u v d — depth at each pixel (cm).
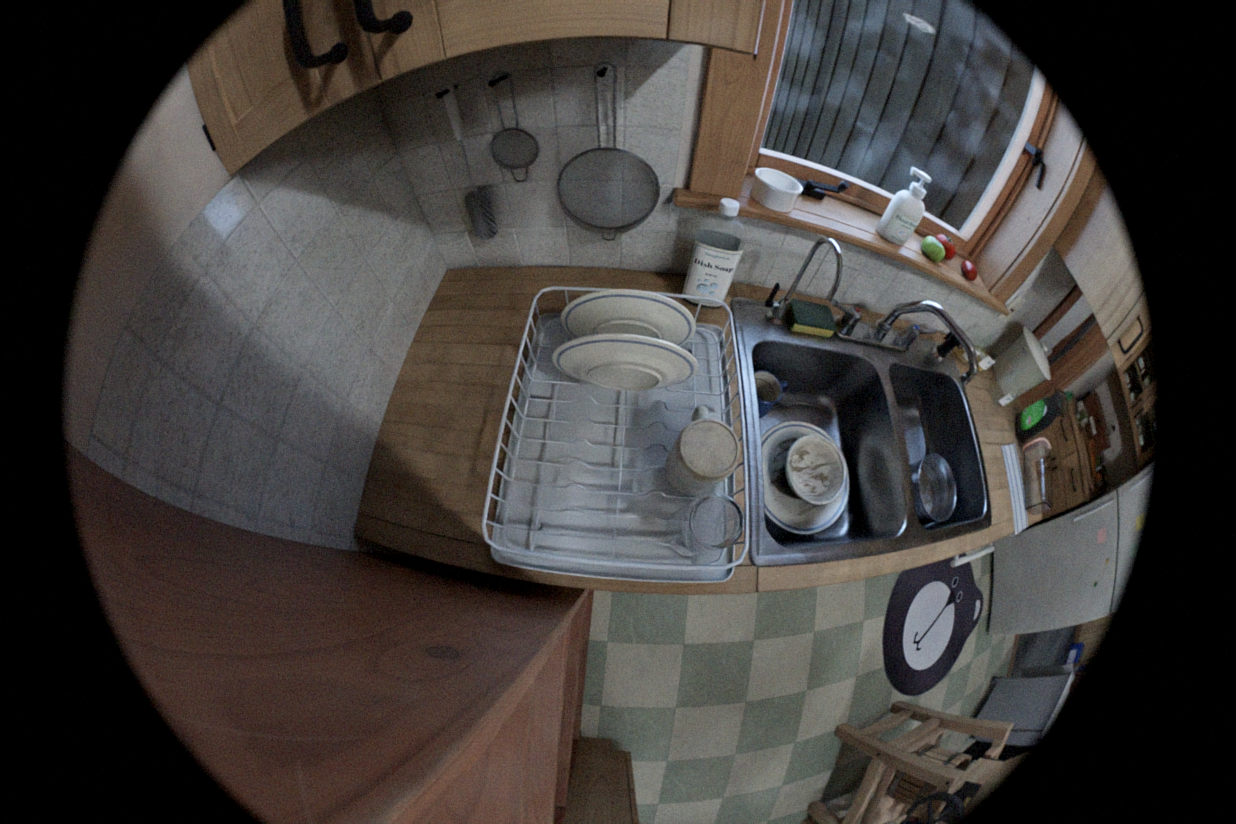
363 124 30.6
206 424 17.9
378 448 51.8
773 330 62.3
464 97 34.3
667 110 37.0
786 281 65.9
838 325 61.1
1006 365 53.7
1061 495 57.1
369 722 5.8
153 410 10.0
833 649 102.9
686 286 60.9
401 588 29.6
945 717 42.8
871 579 115.7
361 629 14.1
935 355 60.7
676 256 64.9
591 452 51.7
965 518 48.4
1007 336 55.3
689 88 33.3
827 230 47.7
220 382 19.9
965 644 84.3
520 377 57.8
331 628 12.2
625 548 45.4
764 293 67.2
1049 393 68.8
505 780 13.2
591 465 50.8
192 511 14.5
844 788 57.5
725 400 55.4
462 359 59.6
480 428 53.7
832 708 88.1
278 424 29.8
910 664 89.5
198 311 15.1
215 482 18.7
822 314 60.7
